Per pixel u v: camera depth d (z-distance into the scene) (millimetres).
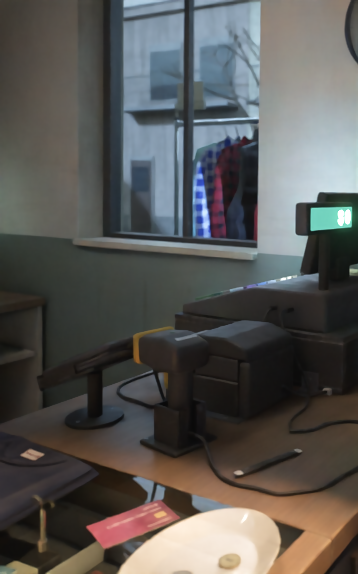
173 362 818
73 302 2061
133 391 1077
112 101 2100
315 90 1593
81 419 926
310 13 1592
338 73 1560
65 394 2098
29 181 2146
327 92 1577
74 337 2066
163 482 744
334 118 1570
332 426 935
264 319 1110
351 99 1546
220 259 1761
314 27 1588
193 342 849
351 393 1092
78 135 2023
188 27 1934
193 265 1809
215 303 1214
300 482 751
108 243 1937
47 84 2083
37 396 2109
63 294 2084
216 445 855
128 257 1933
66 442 855
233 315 1195
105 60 2096
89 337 2031
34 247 2146
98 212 2111
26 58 2129
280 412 990
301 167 1622
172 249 1812
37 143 2118
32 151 2132
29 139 2137
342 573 681
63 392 2102
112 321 1977
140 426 918
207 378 977
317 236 1170
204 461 804
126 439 869
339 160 1568
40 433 884
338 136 1567
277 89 1648
